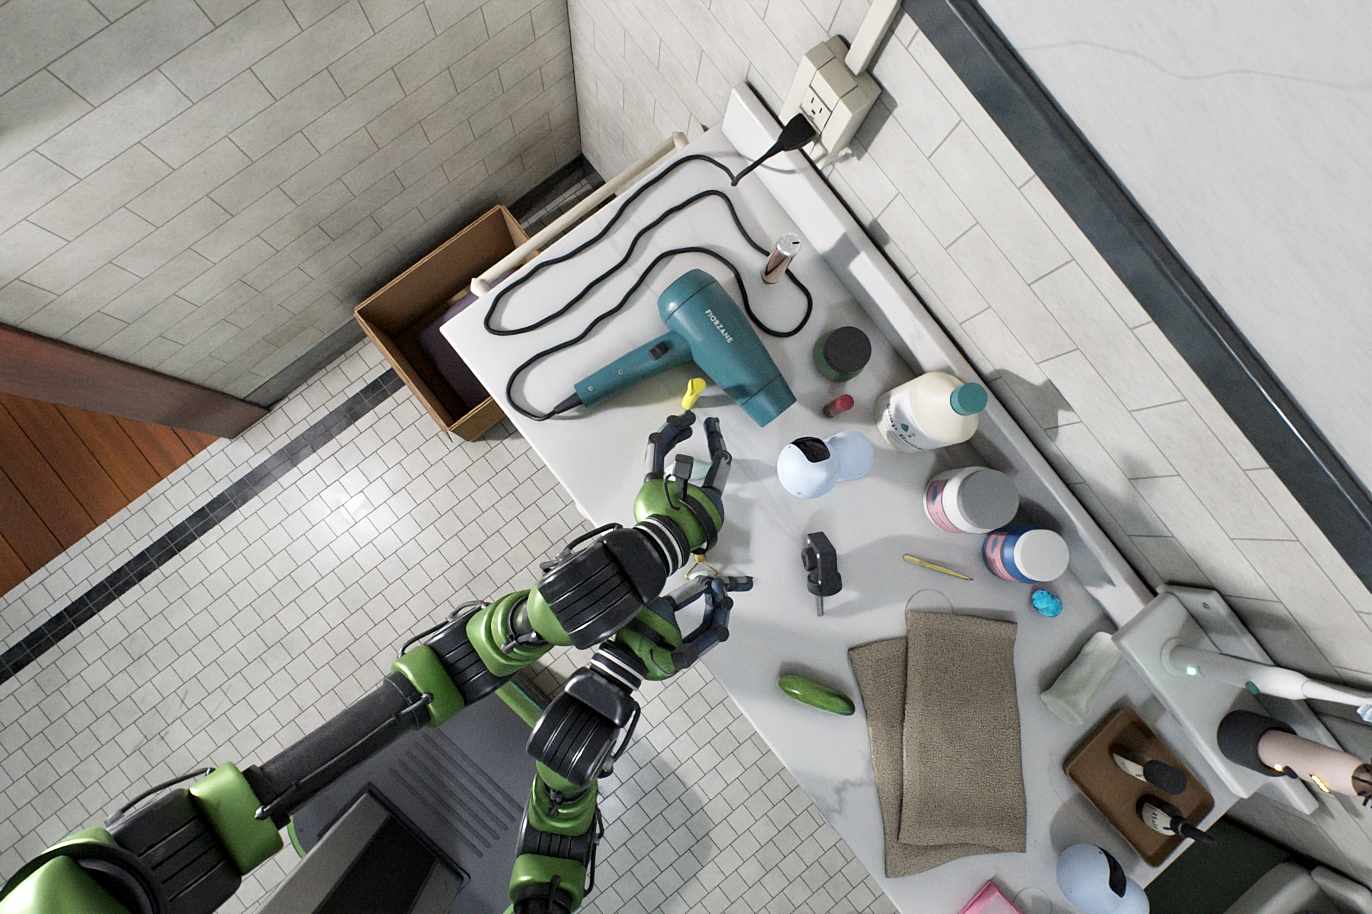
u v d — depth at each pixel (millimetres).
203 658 1742
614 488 984
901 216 854
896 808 979
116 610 1735
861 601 999
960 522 935
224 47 887
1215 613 826
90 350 1185
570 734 789
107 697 1721
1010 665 994
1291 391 588
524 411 977
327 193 1250
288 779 825
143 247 1073
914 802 976
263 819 790
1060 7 537
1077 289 696
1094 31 528
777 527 997
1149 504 822
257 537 1769
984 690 994
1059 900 991
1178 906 1123
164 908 665
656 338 958
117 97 849
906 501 1013
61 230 953
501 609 882
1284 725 817
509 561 1809
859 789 982
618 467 987
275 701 1747
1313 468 597
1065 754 1005
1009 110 614
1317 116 447
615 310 995
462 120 1331
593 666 833
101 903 642
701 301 925
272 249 1279
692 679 1822
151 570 1746
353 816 1389
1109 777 1003
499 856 1515
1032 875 991
